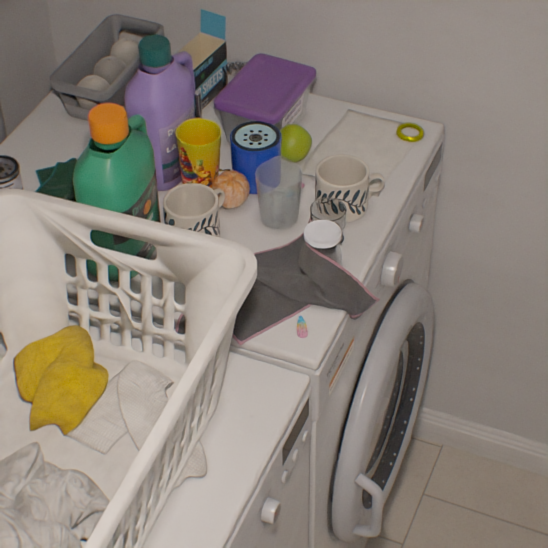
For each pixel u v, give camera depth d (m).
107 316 1.928
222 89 2.521
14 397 1.922
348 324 2.093
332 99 2.496
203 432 1.867
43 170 2.335
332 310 2.058
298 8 2.448
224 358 1.819
